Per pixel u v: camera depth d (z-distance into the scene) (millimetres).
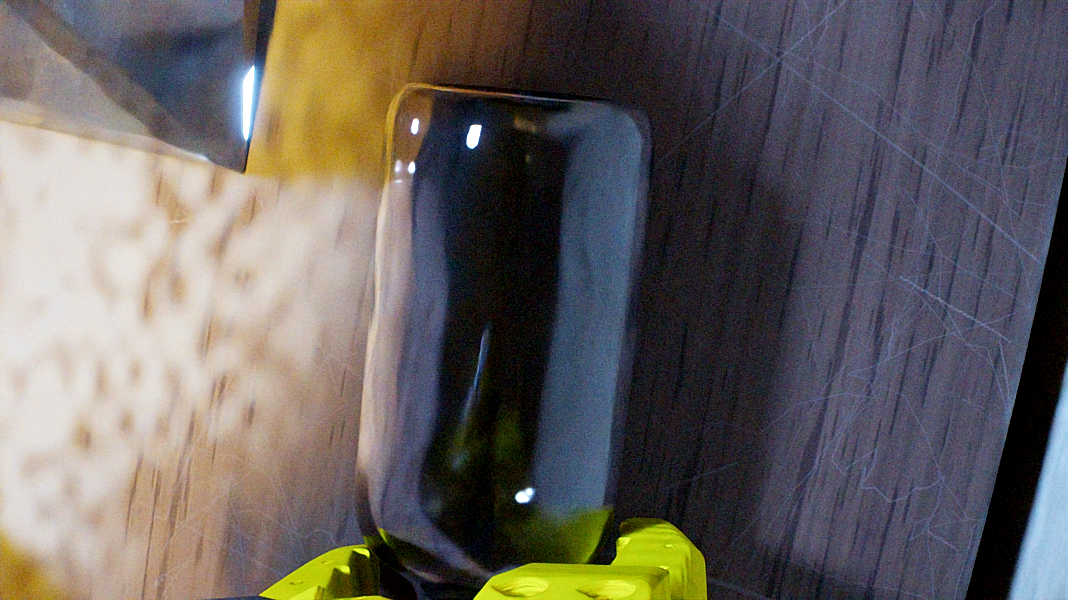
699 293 243
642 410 246
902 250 247
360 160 230
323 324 235
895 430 254
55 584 238
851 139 241
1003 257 250
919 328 250
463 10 227
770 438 251
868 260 246
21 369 230
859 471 255
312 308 234
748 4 233
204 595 243
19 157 221
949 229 247
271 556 243
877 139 241
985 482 259
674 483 250
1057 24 241
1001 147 245
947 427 255
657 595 162
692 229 240
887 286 248
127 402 233
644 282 241
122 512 237
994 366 254
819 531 256
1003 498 294
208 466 238
